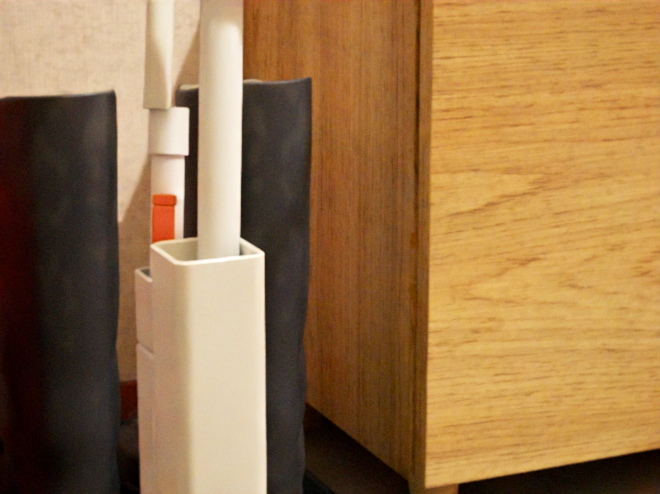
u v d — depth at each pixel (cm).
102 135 101.4
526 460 118.5
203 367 83.4
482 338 114.6
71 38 133.3
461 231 112.1
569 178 114.6
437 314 112.7
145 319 90.4
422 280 112.7
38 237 101.6
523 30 110.5
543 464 119.2
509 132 111.9
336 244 124.9
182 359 83.1
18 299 103.5
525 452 118.3
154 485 92.1
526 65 111.2
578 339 118.0
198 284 82.3
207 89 83.6
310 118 107.6
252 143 105.5
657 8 114.5
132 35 135.3
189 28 137.2
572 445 119.8
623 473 134.9
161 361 85.5
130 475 127.7
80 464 106.1
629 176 116.6
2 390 110.6
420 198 111.7
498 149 111.8
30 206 101.1
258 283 83.6
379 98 115.5
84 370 104.7
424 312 112.9
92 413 105.6
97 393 105.8
